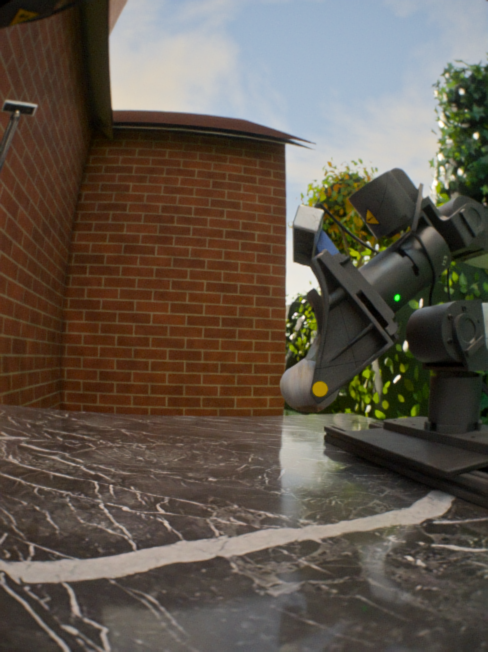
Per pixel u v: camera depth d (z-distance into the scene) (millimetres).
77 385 2244
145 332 2375
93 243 2310
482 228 340
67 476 288
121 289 2348
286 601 137
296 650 99
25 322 1493
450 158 2766
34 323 1634
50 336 1954
